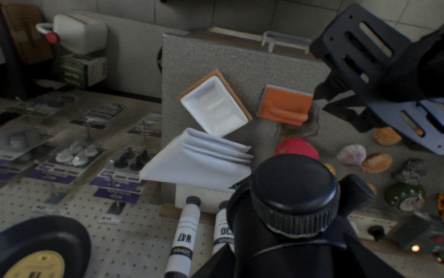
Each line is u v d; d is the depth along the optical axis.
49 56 1.277
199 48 0.379
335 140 0.462
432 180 0.504
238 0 1.083
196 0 1.096
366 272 0.060
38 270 0.367
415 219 0.563
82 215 0.557
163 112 0.455
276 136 0.468
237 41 0.557
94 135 0.859
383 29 0.168
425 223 0.537
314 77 0.392
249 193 0.116
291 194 0.076
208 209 0.575
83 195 0.609
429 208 0.555
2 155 0.567
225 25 1.149
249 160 0.510
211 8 1.110
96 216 0.561
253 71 0.394
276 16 1.109
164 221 0.582
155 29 1.071
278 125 0.452
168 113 0.455
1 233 0.369
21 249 0.386
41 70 1.365
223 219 0.494
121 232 0.535
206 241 0.552
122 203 0.606
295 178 0.082
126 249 0.502
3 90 0.966
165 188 0.585
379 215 0.550
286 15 1.104
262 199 0.079
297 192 0.076
